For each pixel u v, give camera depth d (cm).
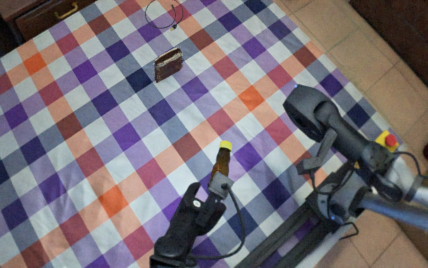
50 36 131.8
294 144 114.3
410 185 70.2
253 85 123.9
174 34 132.9
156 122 117.1
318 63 128.6
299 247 96.0
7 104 118.8
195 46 130.7
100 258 97.8
